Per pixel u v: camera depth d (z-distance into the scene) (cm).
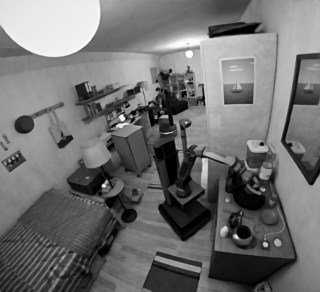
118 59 333.6
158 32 209.7
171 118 372.6
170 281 114.2
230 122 124.3
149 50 381.5
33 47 36.4
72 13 32.7
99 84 285.8
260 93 101.1
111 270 129.7
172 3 111.8
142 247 151.4
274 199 76.9
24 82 147.1
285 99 79.2
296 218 61.2
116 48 260.7
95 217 132.0
